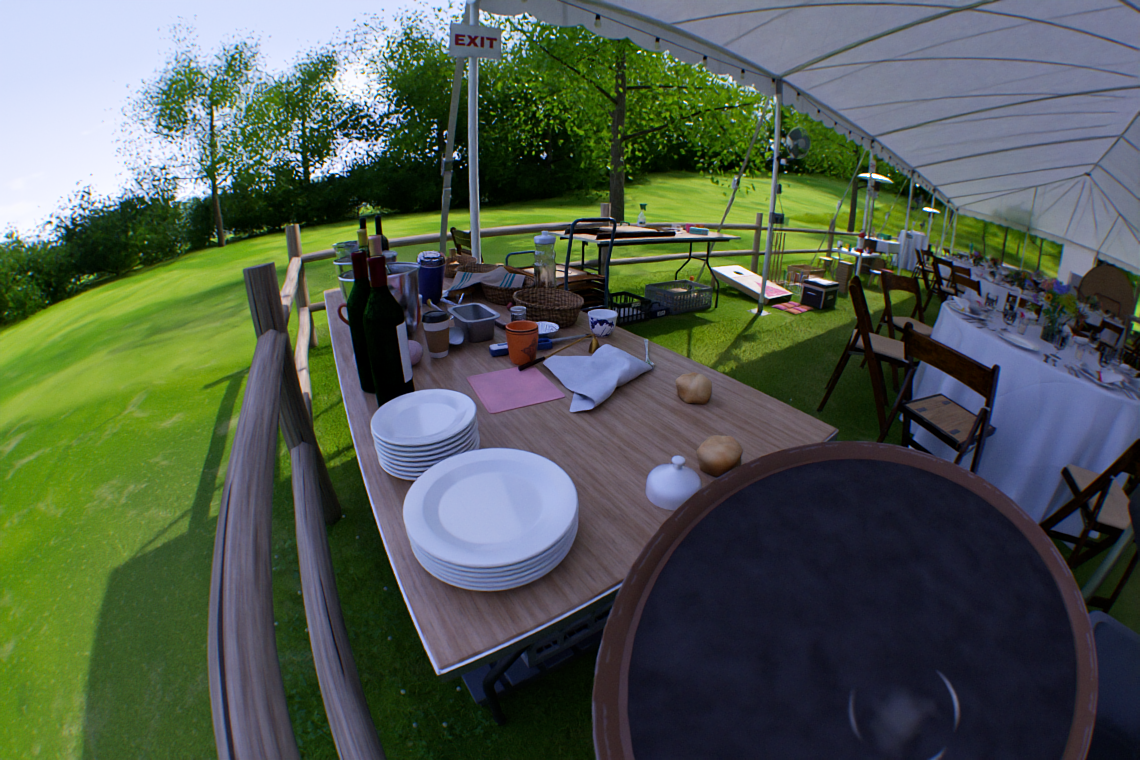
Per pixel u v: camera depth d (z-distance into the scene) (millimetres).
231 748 185
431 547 391
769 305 4450
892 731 188
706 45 2592
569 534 437
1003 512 377
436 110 21562
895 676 233
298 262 2572
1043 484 1048
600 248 3394
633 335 1144
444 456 562
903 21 1913
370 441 656
